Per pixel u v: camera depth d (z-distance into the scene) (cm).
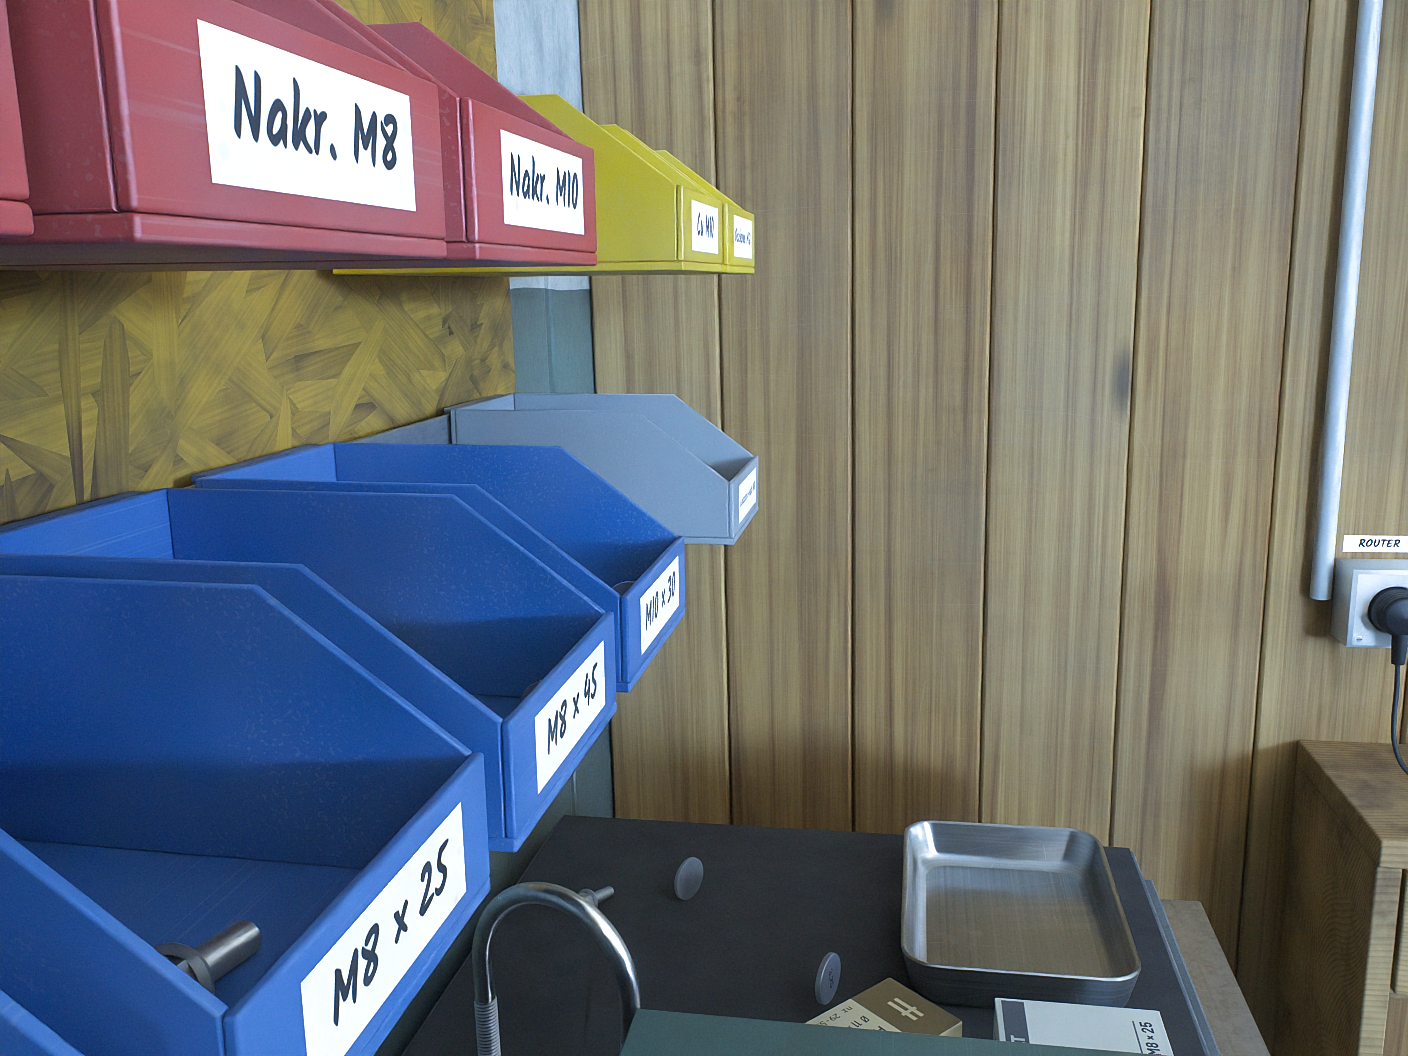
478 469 51.8
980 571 102.9
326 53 19.8
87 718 29.0
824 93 97.0
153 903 27.0
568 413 65.4
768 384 102.9
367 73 21.3
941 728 106.5
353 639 29.6
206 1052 17.8
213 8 16.6
